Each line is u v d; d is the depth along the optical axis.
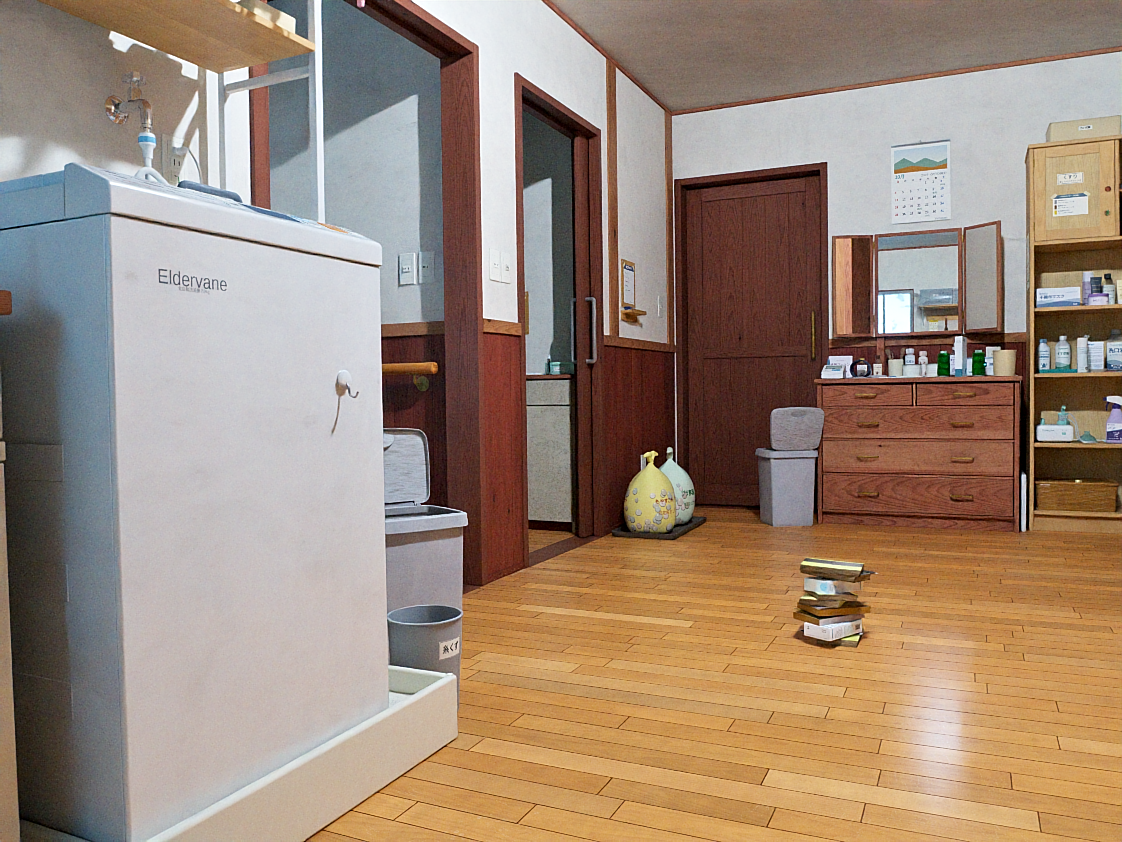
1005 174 4.566
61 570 1.161
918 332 4.711
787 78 4.757
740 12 3.909
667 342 5.260
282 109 3.663
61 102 1.745
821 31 4.127
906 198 4.767
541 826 1.440
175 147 1.977
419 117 3.377
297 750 1.414
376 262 1.597
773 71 4.649
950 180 4.672
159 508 1.172
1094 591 3.000
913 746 1.735
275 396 1.370
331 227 1.532
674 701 2.014
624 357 4.590
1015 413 4.202
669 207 5.263
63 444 1.152
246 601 1.315
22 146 1.672
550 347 4.689
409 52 3.386
